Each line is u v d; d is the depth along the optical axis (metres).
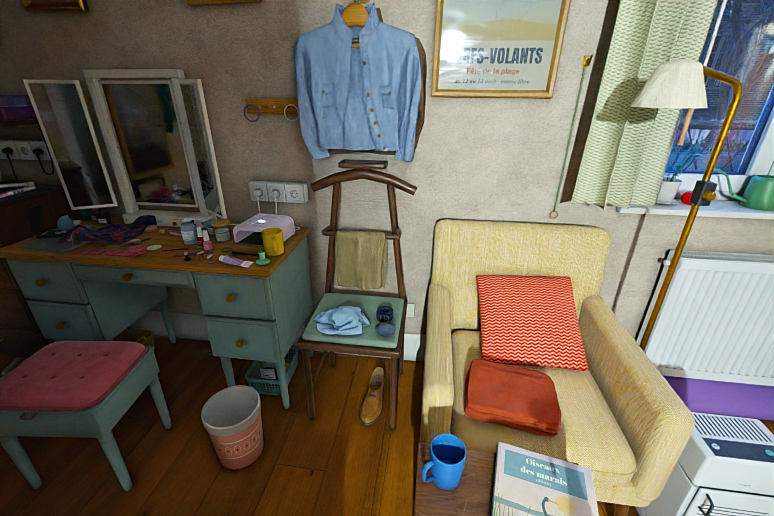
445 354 1.150
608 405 1.224
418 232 1.694
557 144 1.452
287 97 1.525
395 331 1.465
